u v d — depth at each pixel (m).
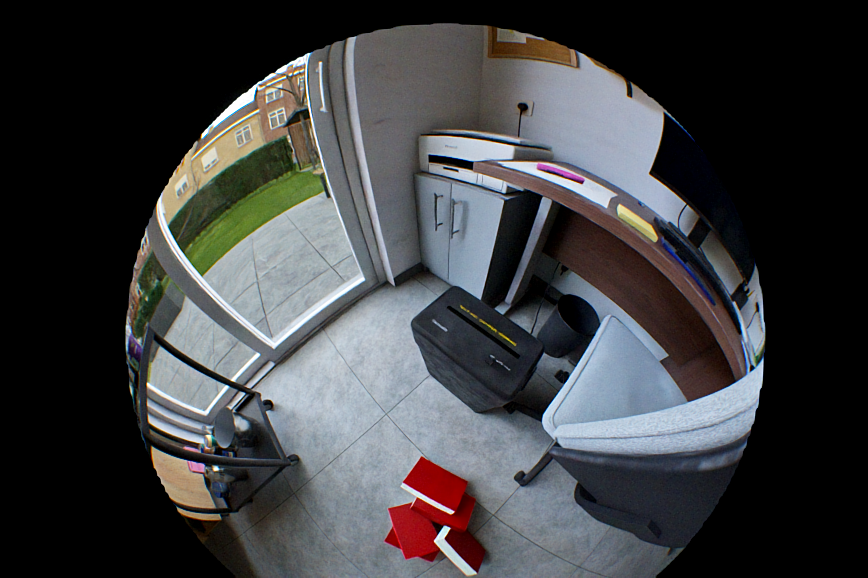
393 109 0.373
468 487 0.608
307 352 0.875
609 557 0.326
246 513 0.396
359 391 0.790
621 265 0.534
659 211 0.363
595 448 0.179
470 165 0.546
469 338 0.473
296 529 0.438
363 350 0.890
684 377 0.425
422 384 0.816
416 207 0.774
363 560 0.416
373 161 0.507
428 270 1.162
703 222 0.183
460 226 0.688
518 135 0.534
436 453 0.676
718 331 0.110
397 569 0.409
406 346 0.905
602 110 0.226
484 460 0.662
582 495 0.268
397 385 0.811
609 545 0.373
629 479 0.108
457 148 0.467
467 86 0.391
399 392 0.795
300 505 0.507
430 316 0.504
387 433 0.708
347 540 0.459
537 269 1.047
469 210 0.603
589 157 0.437
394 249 0.905
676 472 0.054
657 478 0.073
